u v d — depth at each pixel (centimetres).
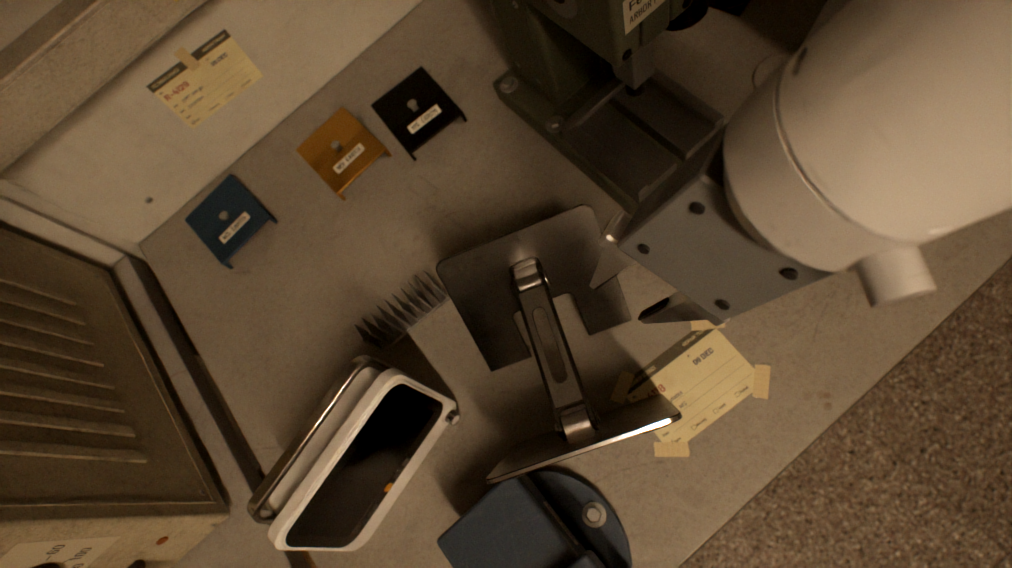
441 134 69.8
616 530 49.1
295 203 71.8
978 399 123.4
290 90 74.7
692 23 48.7
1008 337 125.9
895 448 124.2
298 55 72.0
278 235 70.8
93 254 72.9
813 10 62.9
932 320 49.9
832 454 126.7
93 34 53.1
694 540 48.8
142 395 60.6
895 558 117.8
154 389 63.1
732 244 24.3
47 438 46.4
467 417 57.2
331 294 66.0
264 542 58.1
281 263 69.2
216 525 57.7
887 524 120.0
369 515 52.8
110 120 63.2
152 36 56.3
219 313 69.0
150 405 60.4
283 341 65.5
